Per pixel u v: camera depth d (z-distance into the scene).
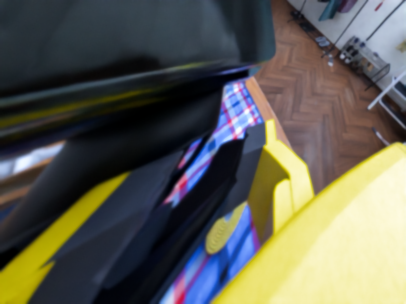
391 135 1.439
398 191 0.051
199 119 0.073
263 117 0.293
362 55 2.034
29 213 0.057
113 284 0.060
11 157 0.059
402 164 0.061
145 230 0.064
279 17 2.232
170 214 0.075
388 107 1.444
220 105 0.085
